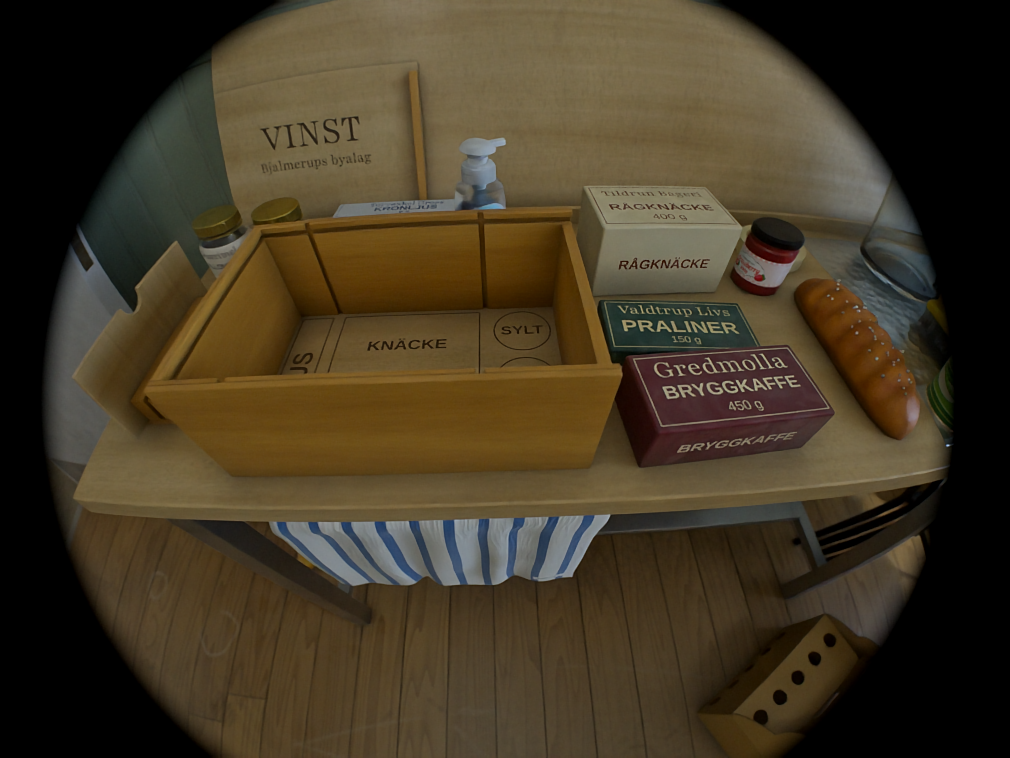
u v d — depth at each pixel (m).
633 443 0.342
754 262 0.456
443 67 0.499
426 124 0.536
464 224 0.381
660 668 0.934
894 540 0.667
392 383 0.243
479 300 0.451
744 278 0.477
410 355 0.417
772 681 0.743
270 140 0.532
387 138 0.540
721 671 0.918
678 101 0.520
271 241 0.382
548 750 0.834
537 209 0.374
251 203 0.576
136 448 0.357
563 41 0.483
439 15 0.464
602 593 1.057
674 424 0.297
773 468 0.332
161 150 0.587
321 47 0.477
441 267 0.416
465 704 0.900
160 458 0.350
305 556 0.493
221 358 0.316
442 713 0.888
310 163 0.552
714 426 0.295
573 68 0.501
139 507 0.324
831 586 1.024
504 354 0.416
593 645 0.977
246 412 0.262
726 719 0.737
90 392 0.297
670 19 0.462
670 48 0.483
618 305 0.434
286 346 0.426
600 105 0.525
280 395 0.249
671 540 1.140
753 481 0.325
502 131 0.543
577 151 0.557
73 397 0.743
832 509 1.171
